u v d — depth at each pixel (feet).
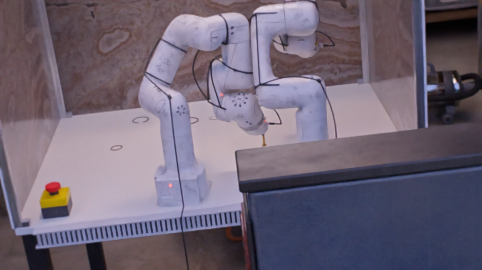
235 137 8.617
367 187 3.828
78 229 7.160
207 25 7.134
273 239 3.897
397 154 3.856
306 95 7.147
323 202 3.842
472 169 3.831
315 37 8.141
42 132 8.690
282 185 3.778
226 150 8.335
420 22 6.772
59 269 11.994
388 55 8.364
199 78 9.622
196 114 9.336
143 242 12.468
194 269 11.625
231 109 7.597
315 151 3.979
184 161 7.308
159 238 12.531
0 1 7.642
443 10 20.147
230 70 7.446
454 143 3.904
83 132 9.179
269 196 3.816
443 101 15.098
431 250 3.966
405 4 7.315
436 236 3.940
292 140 8.398
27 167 7.915
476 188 3.862
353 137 4.085
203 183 7.331
